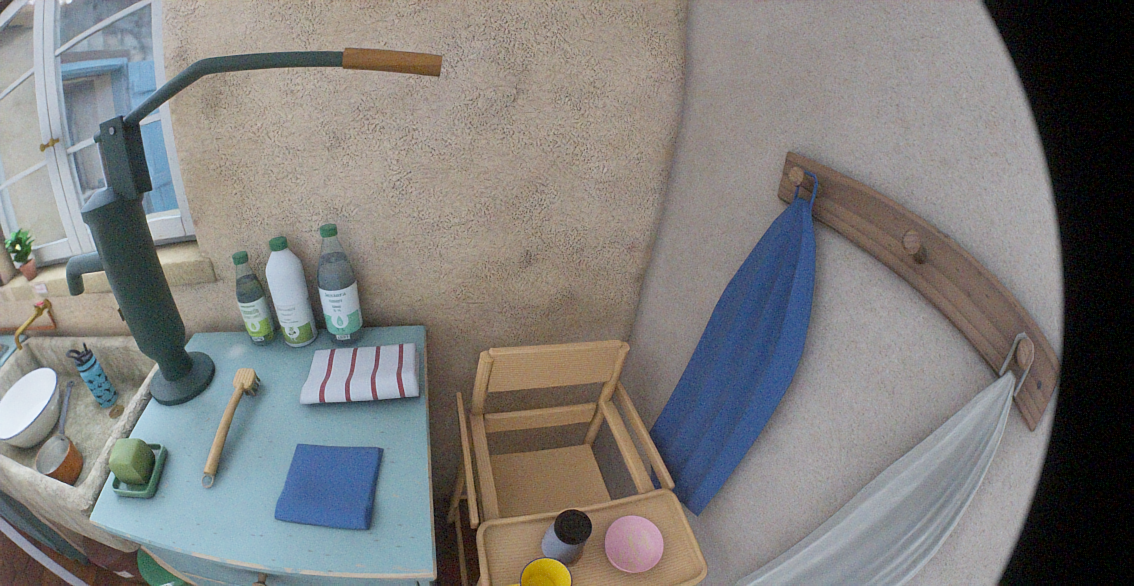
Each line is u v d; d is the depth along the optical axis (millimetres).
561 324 969
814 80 306
